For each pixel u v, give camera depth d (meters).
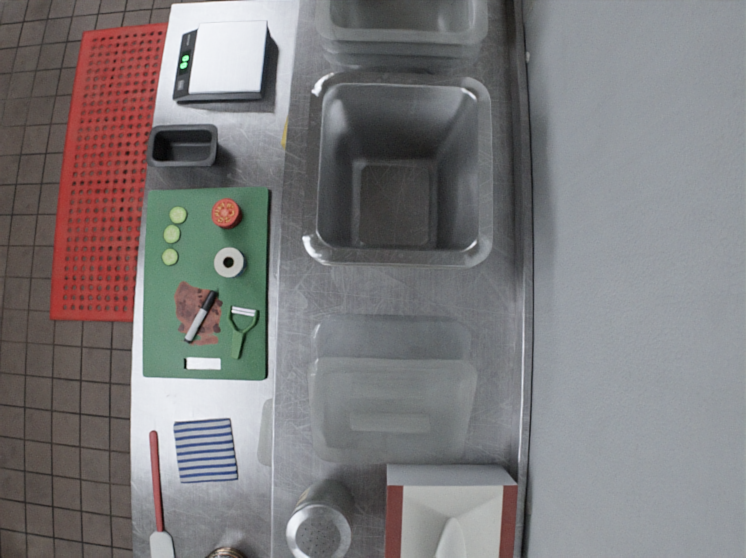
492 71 0.583
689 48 0.235
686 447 0.235
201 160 1.088
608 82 0.339
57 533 1.877
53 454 1.911
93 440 1.919
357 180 0.540
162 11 2.104
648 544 0.259
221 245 1.060
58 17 2.108
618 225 0.330
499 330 0.553
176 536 1.011
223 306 1.047
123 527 1.883
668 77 0.258
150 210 1.067
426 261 0.385
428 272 0.560
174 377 1.033
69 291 1.967
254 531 1.013
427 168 0.543
